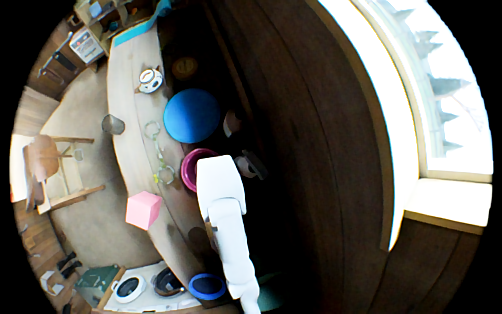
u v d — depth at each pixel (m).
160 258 1.299
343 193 0.271
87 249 0.955
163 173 0.516
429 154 0.150
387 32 0.112
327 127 0.254
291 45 0.229
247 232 0.616
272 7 0.196
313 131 0.297
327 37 0.152
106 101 1.047
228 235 0.257
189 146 0.540
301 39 0.199
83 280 0.601
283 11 0.183
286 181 0.519
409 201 0.141
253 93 0.489
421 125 0.138
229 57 0.486
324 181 0.321
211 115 0.533
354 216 0.254
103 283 0.694
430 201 0.104
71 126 0.867
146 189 0.497
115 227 1.141
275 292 0.536
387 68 0.122
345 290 0.324
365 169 0.202
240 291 0.270
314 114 0.273
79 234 0.924
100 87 0.986
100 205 1.081
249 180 0.610
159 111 0.498
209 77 0.545
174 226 0.532
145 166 0.494
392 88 0.121
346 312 0.323
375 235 0.202
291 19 0.184
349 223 0.273
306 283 0.700
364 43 0.107
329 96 0.217
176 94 0.496
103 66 0.946
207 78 0.543
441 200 0.085
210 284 0.571
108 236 1.102
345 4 0.106
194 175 0.527
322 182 0.329
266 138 0.527
